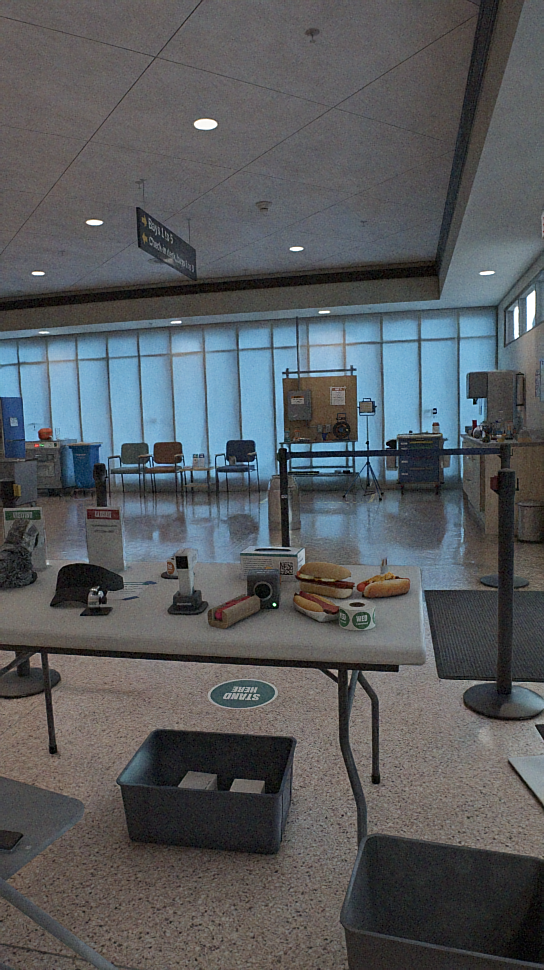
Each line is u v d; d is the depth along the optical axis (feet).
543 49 8.681
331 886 5.424
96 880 5.575
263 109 14.020
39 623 5.319
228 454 34.305
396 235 24.707
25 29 10.635
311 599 5.438
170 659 5.046
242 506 29.057
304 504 29.011
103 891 5.436
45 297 33.346
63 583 5.961
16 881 5.569
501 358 30.363
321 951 4.733
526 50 8.708
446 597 13.794
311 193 19.651
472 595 13.862
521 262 22.002
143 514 27.636
